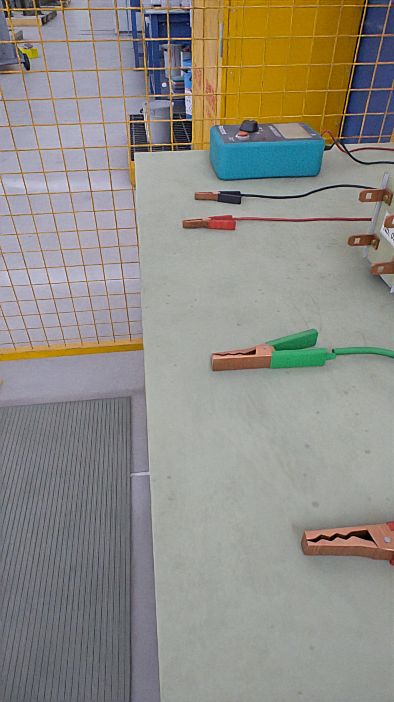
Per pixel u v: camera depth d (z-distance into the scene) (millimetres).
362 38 1475
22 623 934
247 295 524
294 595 277
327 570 288
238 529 309
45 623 934
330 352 448
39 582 995
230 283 544
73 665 878
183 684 243
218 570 288
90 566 1022
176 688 242
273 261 583
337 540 286
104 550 1050
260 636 260
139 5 6286
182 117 3382
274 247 611
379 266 489
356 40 1479
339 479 338
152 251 603
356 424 378
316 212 696
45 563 1028
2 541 1066
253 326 480
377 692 240
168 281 547
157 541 303
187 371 427
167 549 298
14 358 1371
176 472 343
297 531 308
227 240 627
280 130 809
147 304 511
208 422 380
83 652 896
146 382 417
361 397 402
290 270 566
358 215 688
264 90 1544
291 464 349
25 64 5526
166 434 371
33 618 941
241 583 282
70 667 876
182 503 324
